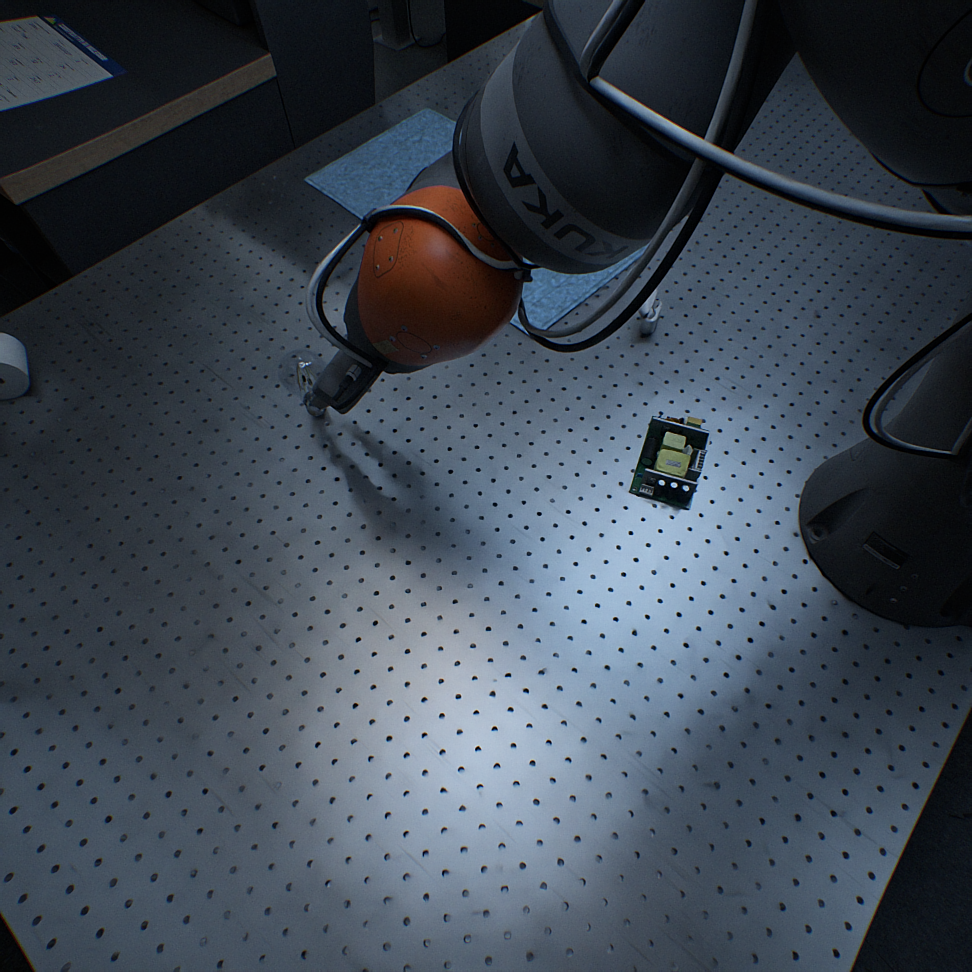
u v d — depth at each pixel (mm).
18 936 594
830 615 746
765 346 957
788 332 971
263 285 1019
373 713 689
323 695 698
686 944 586
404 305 503
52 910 601
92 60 1185
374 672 711
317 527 802
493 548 788
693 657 721
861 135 253
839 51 224
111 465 847
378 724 683
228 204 1123
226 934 589
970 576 690
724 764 664
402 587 761
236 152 1279
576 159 341
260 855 621
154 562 777
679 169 342
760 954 583
